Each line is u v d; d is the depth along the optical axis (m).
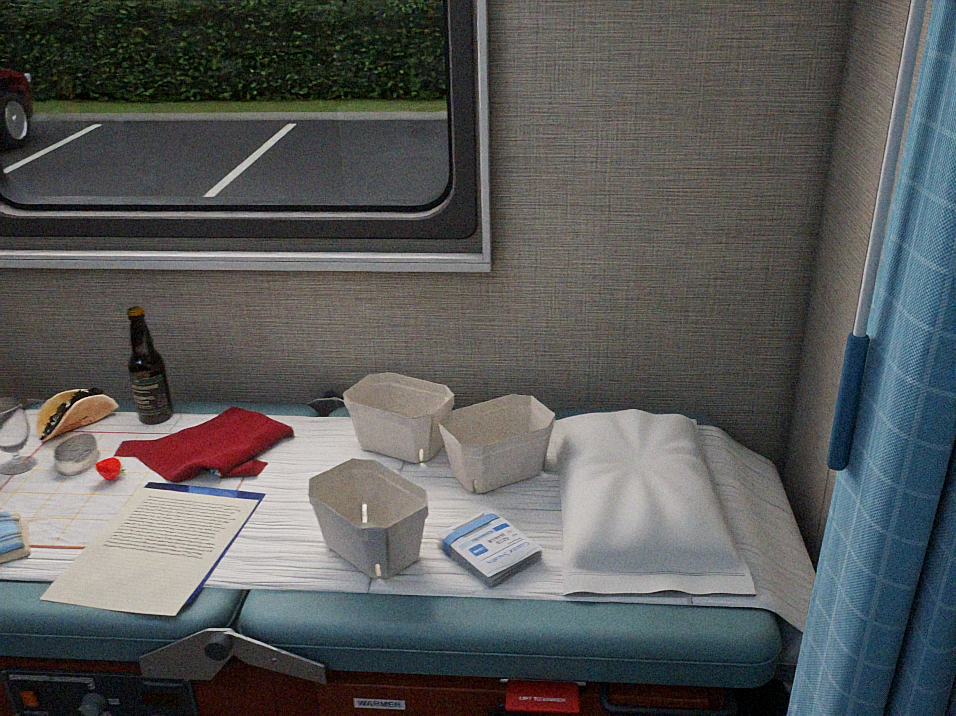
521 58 1.588
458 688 1.331
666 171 1.655
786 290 1.738
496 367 1.858
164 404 1.764
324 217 1.739
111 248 1.808
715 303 1.760
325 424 1.764
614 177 1.667
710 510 1.392
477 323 1.818
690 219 1.691
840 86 1.568
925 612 0.842
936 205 0.714
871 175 1.409
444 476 1.596
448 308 1.809
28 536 1.456
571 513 1.430
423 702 1.345
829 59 1.550
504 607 1.305
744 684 1.256
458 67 1.594
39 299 1.870
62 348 1.918
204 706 1.414
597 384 1.857
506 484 1.559
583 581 1.325
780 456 1.899
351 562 1.381
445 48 1.619
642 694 1.314
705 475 1.485
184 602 1.318
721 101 1.594
